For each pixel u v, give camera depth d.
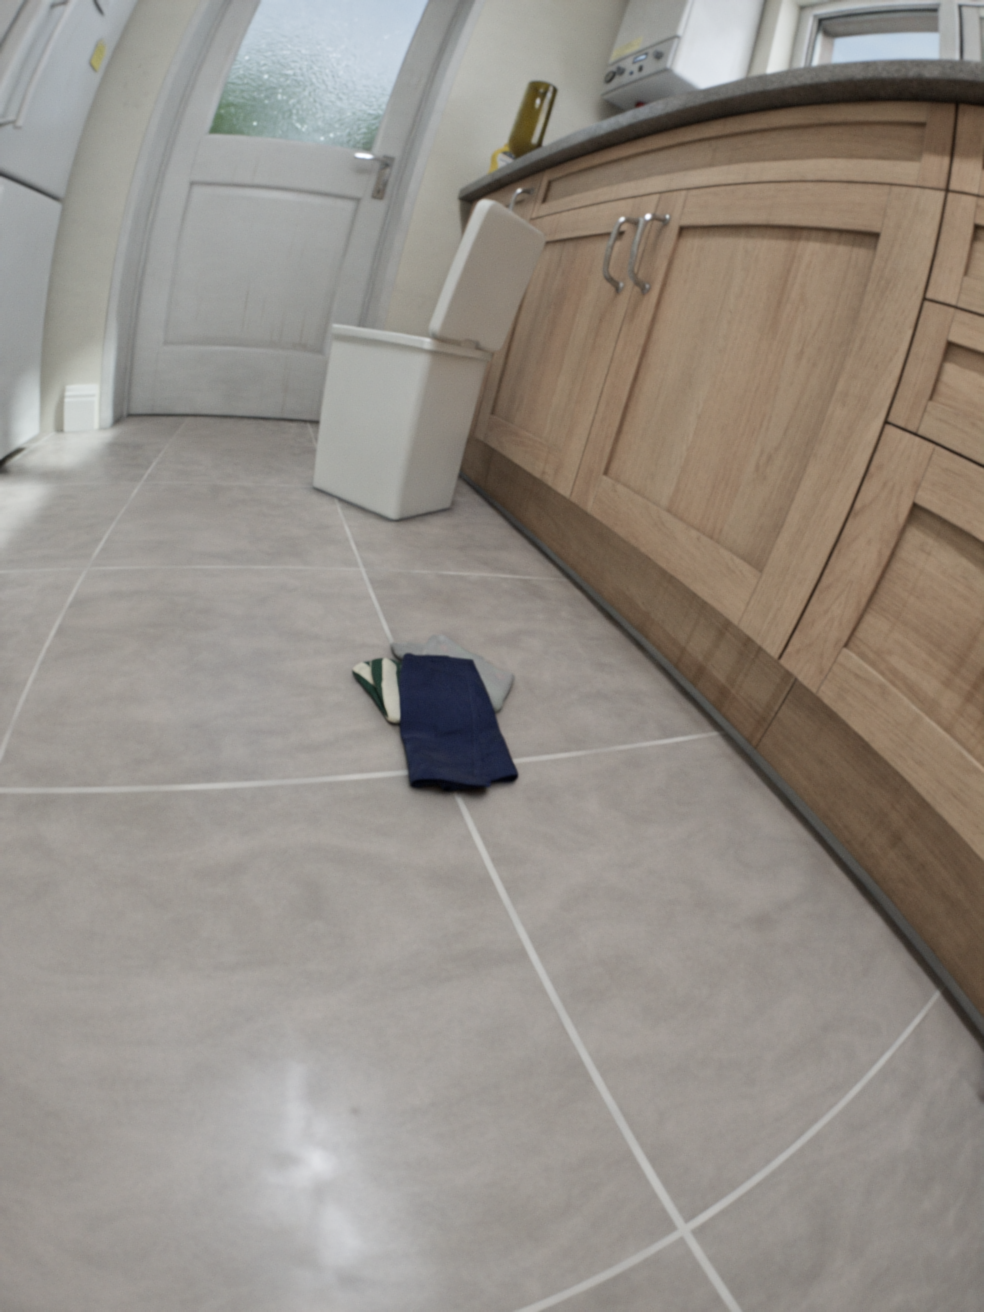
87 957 0.255
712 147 0.519
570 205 0.845
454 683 0.587
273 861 0.376
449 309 0.818
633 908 0.423
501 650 0.730
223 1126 0.204
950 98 0.189
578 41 0.982
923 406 0.368
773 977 0.380
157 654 0.534
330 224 1.378
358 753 0.501
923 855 0.434
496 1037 0.305
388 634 0.693
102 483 0.914
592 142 0.713
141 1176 0.156
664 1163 0.238
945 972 0.382
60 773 0.364
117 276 1.037
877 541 0.436
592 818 0.506
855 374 0.428
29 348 0.831
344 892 0.373
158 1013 0.247
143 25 0.486
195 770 0.423
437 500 1.147
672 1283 0.160
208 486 1.010
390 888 0.387
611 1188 0.221
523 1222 0.197
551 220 0.911
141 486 0.939
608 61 1.057
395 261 1.367
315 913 0.350
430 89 1.123
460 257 0.760
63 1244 0.091
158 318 1.328
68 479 0.900
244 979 0.291
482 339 0.950
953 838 0.405
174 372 1.465
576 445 0.891
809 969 0.390
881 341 0.391
